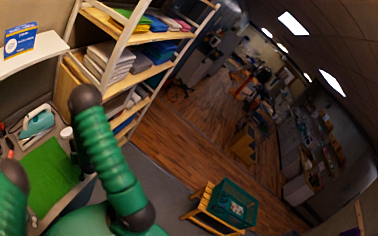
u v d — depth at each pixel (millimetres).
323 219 3037
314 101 5416
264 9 3445
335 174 2613
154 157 2306
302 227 3055
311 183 2918
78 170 770
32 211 448
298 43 3654
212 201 1775
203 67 3759
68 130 849
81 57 869
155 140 2515
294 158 3896
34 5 345
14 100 569
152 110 2899
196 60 3743
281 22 3281
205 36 3588
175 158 2504
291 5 1722
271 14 3364
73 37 766
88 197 1179
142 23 675
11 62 328
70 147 823
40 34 499
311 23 1664
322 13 1091
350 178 2323
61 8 518
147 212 387
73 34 748
